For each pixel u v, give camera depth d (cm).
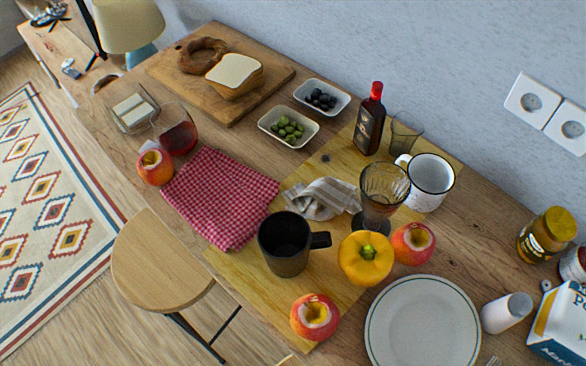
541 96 48.2
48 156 197.8
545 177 58.0
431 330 53.4
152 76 89.8
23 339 136.3
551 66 44.9
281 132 75.5
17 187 185.6
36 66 256.3
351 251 52.6
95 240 165.3
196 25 117.7
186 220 66.5
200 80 86.8
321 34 78.8
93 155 196.6
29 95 234.0
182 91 84.9
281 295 58.7
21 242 164.9
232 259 62.6
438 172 65.9
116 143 79.1
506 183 66.7
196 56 92.5
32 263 158.1
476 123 63.6
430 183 68.8
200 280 88.0
